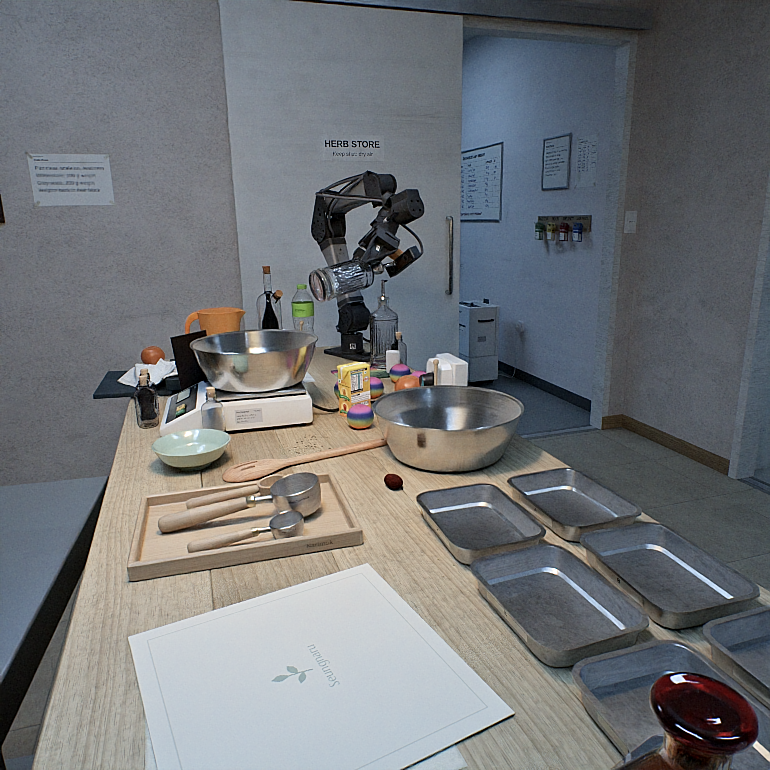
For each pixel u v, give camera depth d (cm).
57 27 238.4
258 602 64.4
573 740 47.0
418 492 89.8
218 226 274.1
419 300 307.2
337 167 279.2
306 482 85.1
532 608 62.7
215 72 259.1
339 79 270.4
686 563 69.6
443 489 84.1
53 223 253.9
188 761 45.4
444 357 131.2
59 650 186.6
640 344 350.8
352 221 287.2
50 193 250.9
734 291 287.3
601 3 304.7
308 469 98.8
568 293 411.8
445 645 57.3
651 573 68.4
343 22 265.3
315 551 74.1
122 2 243.0
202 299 279.5
